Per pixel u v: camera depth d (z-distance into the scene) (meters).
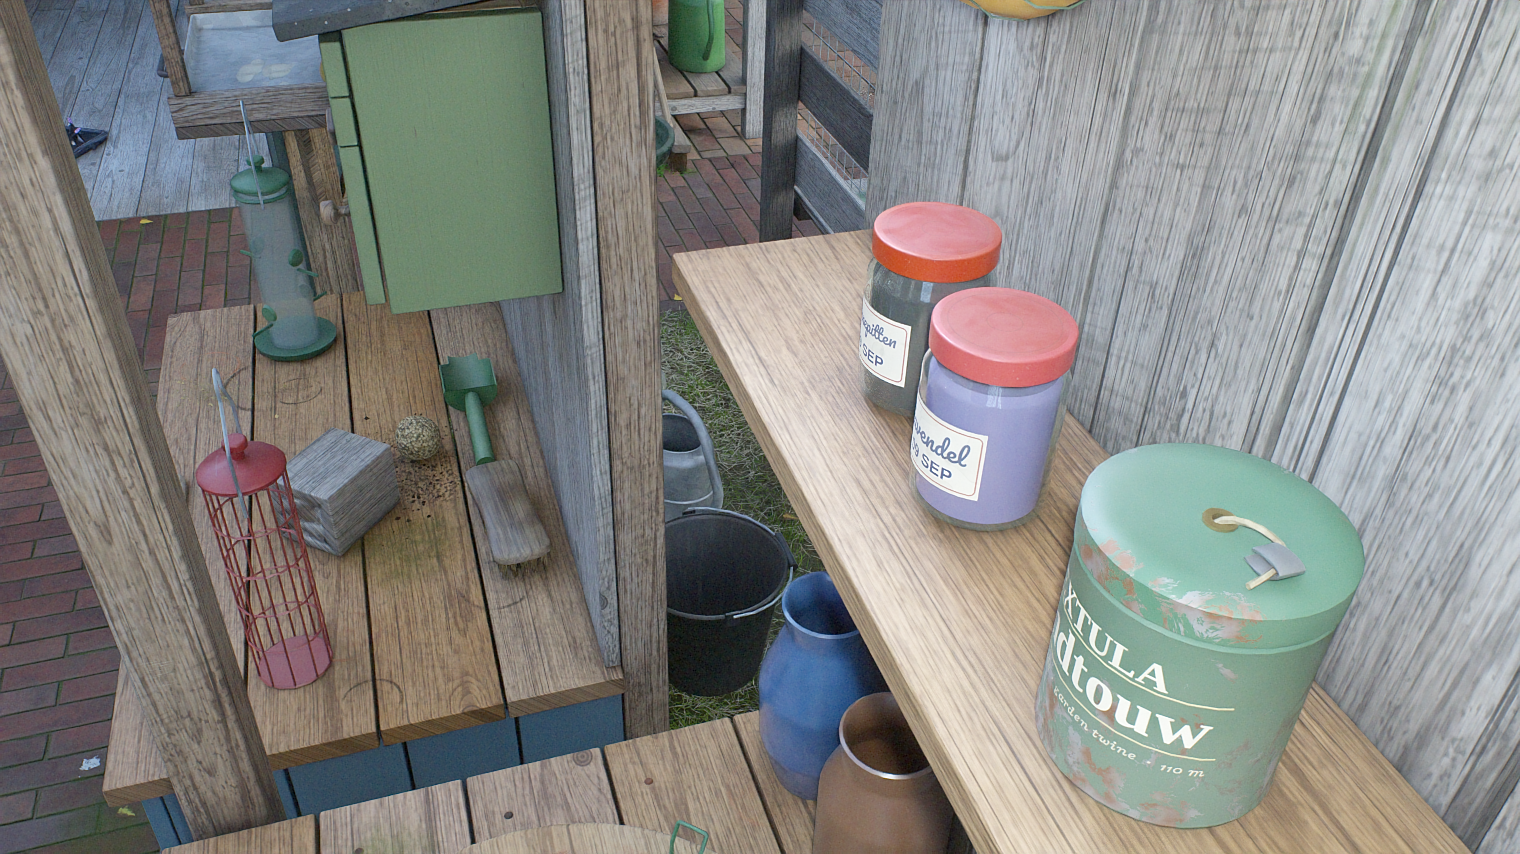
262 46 1.958
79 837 2.000
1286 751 0.486
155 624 0.871
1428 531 0.449
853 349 0.723
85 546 0.818
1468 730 0.446
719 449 2.898
